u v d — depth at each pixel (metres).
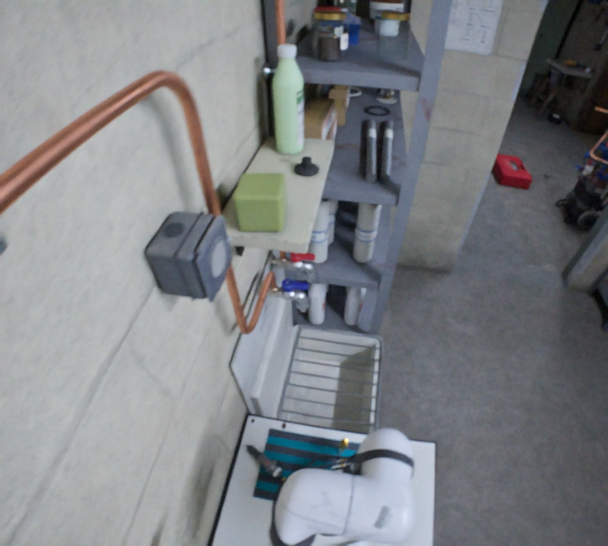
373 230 1.054
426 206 1.933
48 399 0.240
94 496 0.300
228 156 0.561
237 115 0.566
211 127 0.479
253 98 0.627
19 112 0.182
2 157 0.178
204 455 0.614
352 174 0.916
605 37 3.447
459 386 1.718
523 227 2.605
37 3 0.176
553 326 1.944
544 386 1.679
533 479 1.361
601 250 1.856
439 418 1.607
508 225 2.620
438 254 2.179
